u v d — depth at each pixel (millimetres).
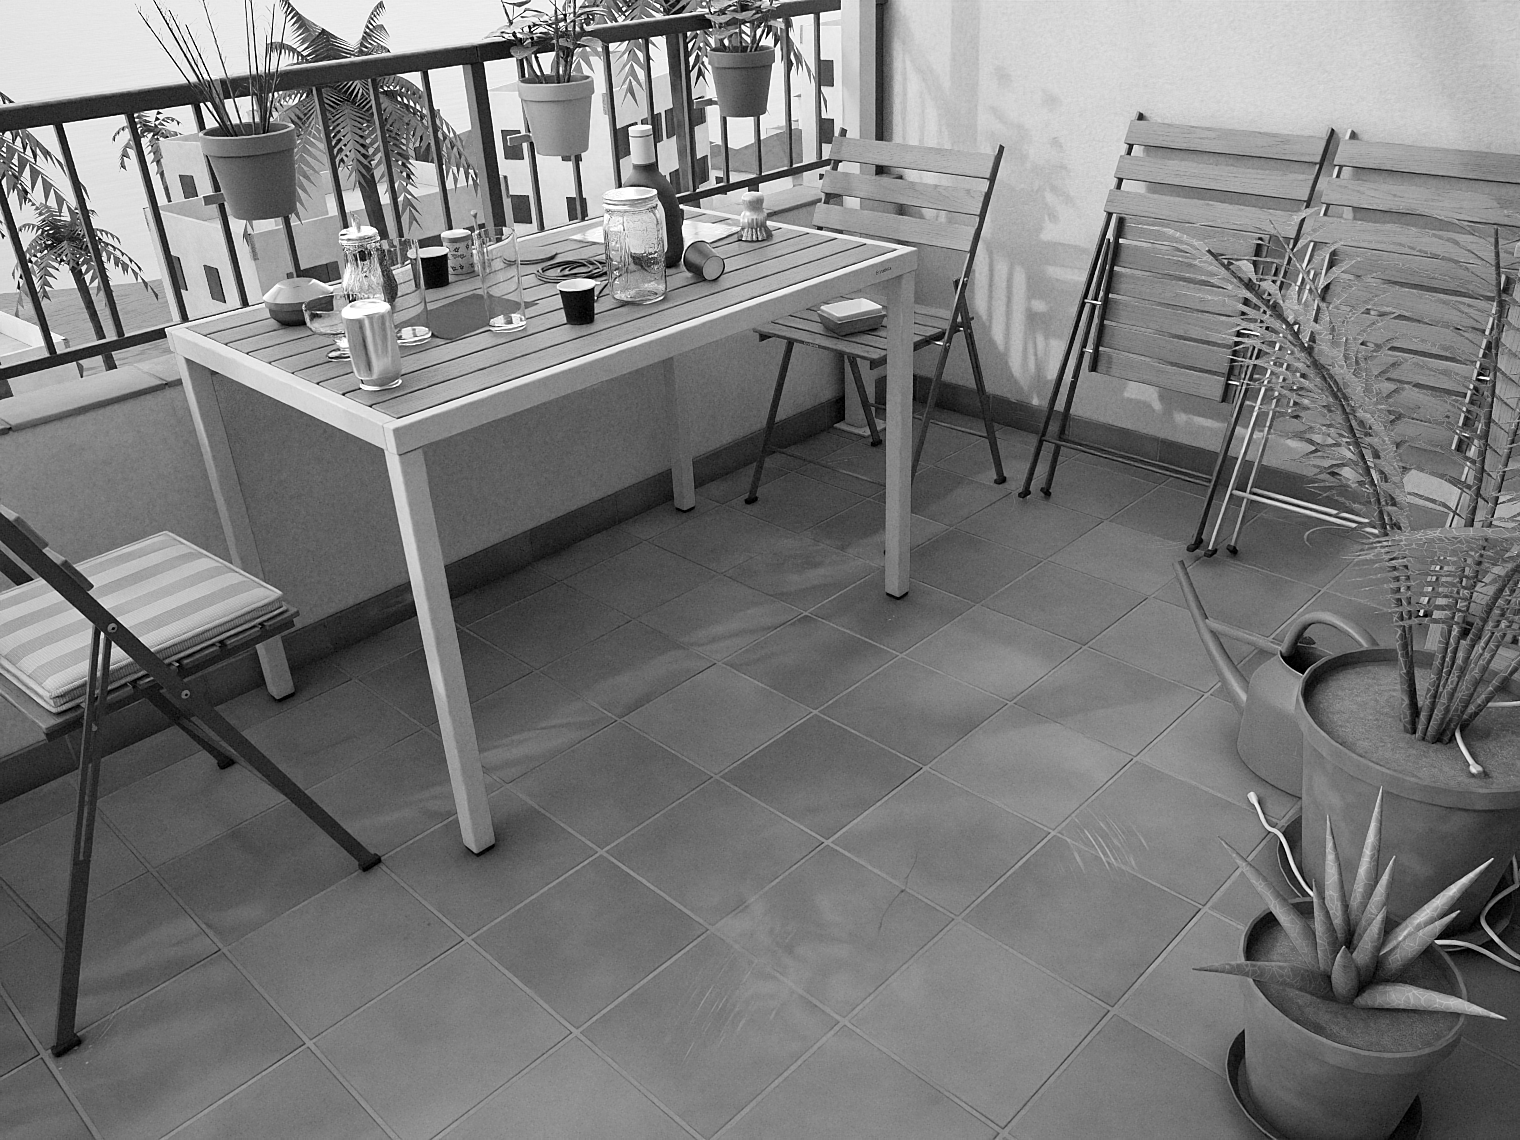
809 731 2235
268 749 2260
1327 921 1375
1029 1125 1513
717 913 1849
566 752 2215
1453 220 1240
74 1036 1682
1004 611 2568
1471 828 1596
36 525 2060
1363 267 2481
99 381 2152
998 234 3222
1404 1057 1319
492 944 1814
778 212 3068
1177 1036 1618
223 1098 1601
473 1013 1703
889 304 2339
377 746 2253
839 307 2798
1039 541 2830
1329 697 1776
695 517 3020
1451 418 2426
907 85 3246
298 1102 1588
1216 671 2161
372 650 2543
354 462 2446
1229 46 2648
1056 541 2826
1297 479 2896
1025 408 3359
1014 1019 1653
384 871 1962
